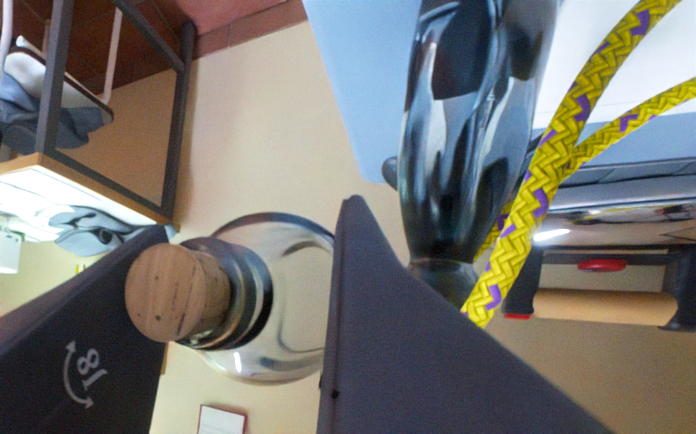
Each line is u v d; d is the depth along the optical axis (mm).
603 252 372
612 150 266
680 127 231
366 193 1016
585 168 312
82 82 1728
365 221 50
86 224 1245
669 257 332
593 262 365
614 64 117
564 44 183
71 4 890
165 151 1433
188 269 55
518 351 817
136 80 1533
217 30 1307
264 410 1163
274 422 1143
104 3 1264
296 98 1140
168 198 1317
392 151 315
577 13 166
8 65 965
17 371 53
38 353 56
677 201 311
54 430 59
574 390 760
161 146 1446
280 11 1171
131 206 1123
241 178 1241
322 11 188
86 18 1341
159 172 1446
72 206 1144
